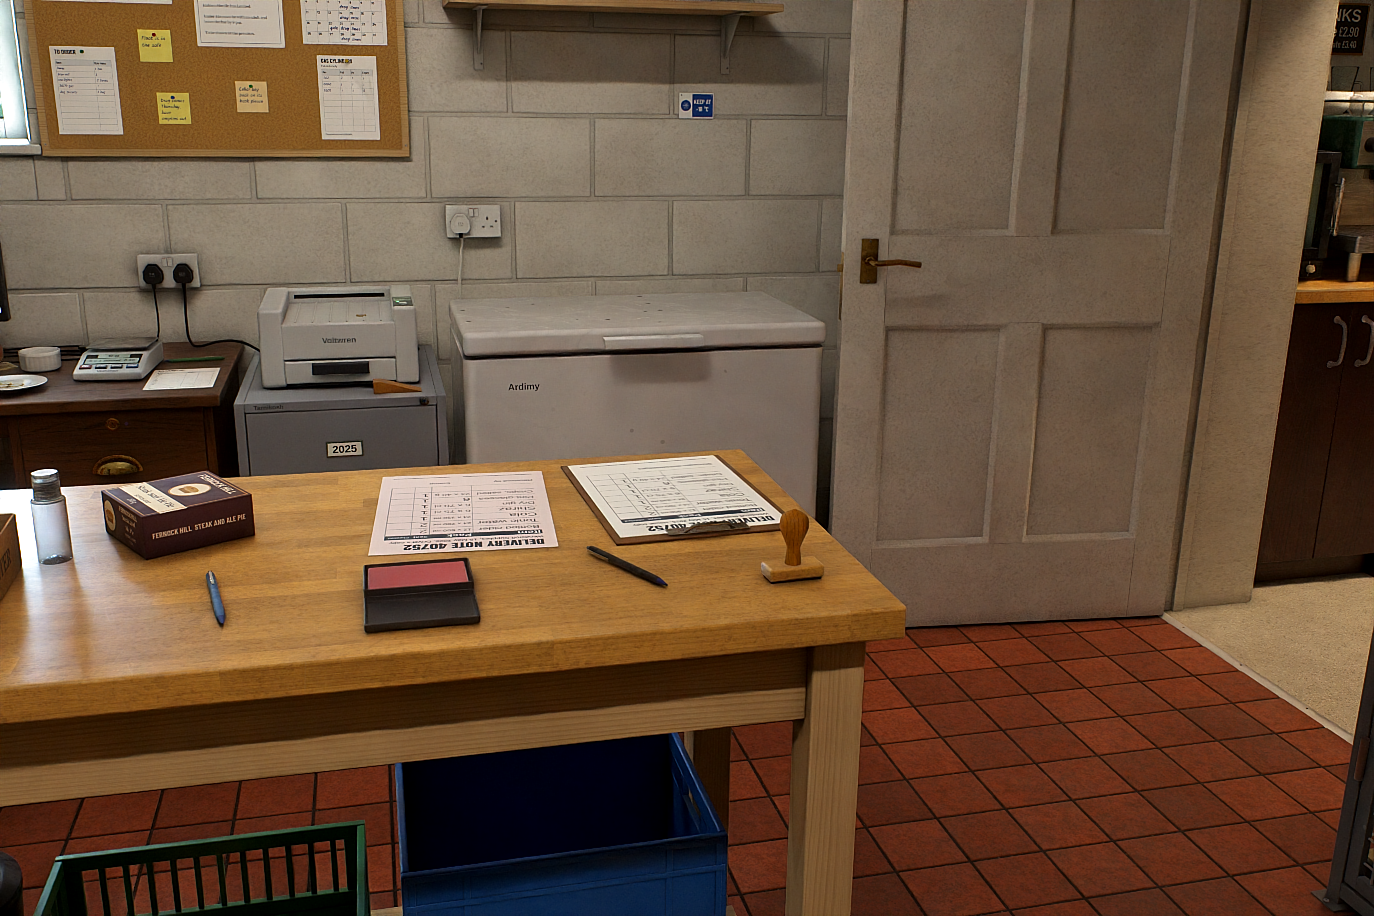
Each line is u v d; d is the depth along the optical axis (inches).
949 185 122.70
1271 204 130.11
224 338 133.60
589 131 136.93
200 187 129.01
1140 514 134.97
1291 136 128.52
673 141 139.39
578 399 119.95
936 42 118.74
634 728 50.91
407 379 119.35
